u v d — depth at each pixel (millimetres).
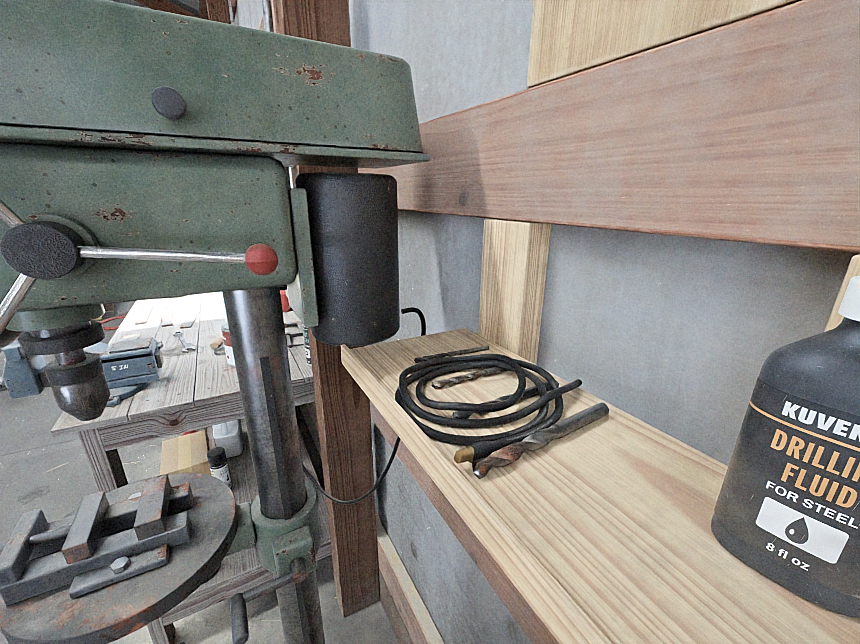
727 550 222
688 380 351
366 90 441
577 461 294
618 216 343
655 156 307
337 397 1063
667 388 369
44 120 321
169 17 347
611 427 338
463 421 332
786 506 190
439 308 745
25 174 340
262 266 375
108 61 333
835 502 175
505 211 475
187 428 1039
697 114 277
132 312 1703
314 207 495
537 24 390
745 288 301
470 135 512
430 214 719
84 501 535
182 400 990
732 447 327
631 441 319
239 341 514
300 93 409
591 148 356
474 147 509
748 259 297
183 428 1034
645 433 330
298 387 1160
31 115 317
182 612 1194
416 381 418
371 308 544
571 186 383
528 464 291
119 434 963
